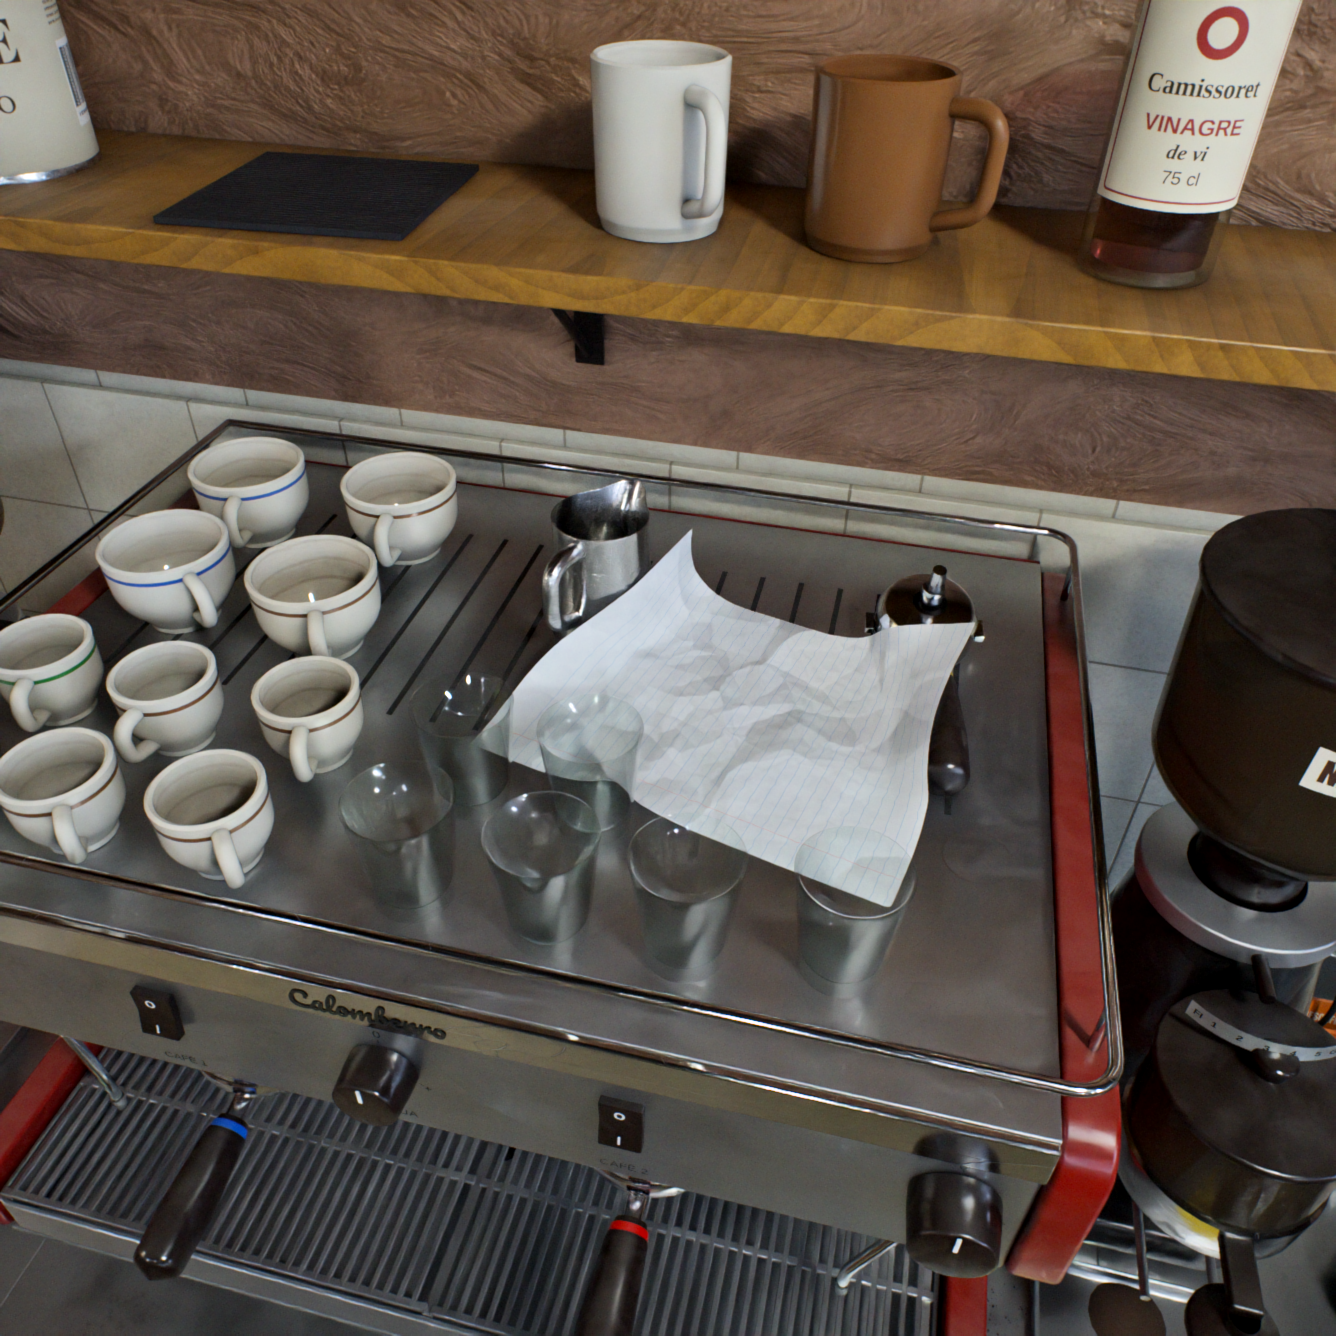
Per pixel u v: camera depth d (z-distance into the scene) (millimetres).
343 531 885
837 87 586
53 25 717
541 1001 547
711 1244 778
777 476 896
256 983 565
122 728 627
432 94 778
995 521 842
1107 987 515
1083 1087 475
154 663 683
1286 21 530
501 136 785
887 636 747
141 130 846
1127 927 803
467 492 937
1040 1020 543
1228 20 524
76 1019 651
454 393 925
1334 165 677
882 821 644
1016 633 792
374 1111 575
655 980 557
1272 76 548
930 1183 526
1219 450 802
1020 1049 530
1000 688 743
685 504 927
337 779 666
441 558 856
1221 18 524
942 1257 519
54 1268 886
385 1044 581
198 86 815
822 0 687
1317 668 571
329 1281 755
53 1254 895
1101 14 658
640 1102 556
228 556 764
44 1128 845
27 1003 653
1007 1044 532
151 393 997
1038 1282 887
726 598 820
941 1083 515
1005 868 619
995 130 585
